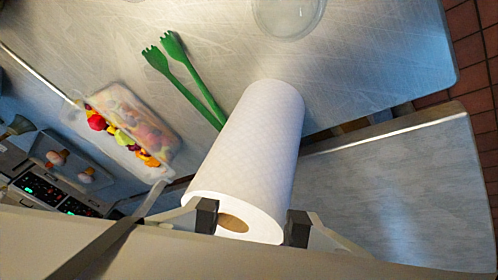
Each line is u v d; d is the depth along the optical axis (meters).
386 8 0.244
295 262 0.053
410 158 0.372
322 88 0.335
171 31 0.341
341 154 0.415
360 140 0.384
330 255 0.059
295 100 0.331
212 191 0.196
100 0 0.351
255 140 0.243
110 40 0.401
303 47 0.302
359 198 0.489
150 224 0.075
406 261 0.616
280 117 0.284
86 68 0.476
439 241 0.505
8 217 0.057
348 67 0.301
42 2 0.390
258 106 0.293
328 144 0.431
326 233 0.085
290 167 0.253
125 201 1.156
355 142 0.389
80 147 0.787
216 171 0.215
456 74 0.267
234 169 0.212
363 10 0.252
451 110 0.311
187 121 0.492
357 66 0.296
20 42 0.486
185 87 0.423
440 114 0.318
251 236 0.242
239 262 0.051
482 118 1.114
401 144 0.359
